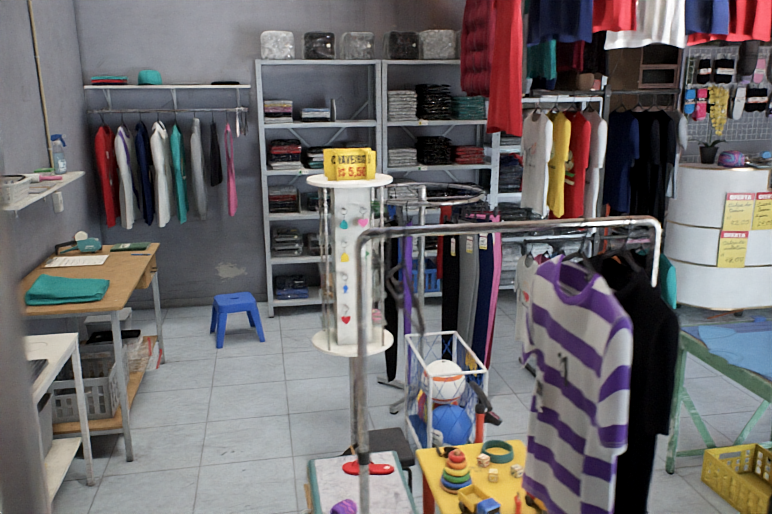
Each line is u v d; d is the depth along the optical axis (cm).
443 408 309.1
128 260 395.3
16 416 48.5
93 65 510.7
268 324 524.9
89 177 513.8
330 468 250.1
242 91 534.2
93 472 318.4
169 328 518.2
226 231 559.0
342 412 384.9
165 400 401.4
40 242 394.3
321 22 532.1
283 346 481.2
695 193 514.6
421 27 546.8
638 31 329.0
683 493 309.1
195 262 560.7
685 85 598.6
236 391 412.1
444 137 542.1
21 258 362.6
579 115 383.4
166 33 514.2
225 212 555.0
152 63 517.6
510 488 230.8
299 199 532.5
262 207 559.4
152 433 364.1
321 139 554.4
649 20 322.8
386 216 361.3
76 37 500.0
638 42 337.4
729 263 514.7
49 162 419.2
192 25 516.1
